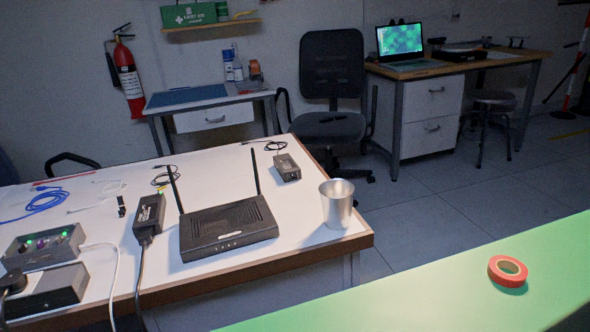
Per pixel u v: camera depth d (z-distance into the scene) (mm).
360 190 2175
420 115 2046
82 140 2080
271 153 997
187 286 554
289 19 2135
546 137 2653
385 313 489
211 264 585
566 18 2768
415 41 2116
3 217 790
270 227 621
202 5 1768
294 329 478
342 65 2147
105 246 655
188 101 1737
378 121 2346
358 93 2160
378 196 2092
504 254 572
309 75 2193
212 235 613
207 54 2082
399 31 2081
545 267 536
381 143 2369
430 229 1759
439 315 477
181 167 963
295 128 1972
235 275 573
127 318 945
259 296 649
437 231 1739
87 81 1950
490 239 1645
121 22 1875
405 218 1865
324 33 2139
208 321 639
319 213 697
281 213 709
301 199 752
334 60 2154
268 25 2114
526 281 515
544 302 477
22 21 1736
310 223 669
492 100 2117
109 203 809
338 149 2647
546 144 2539
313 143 1860
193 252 583
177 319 615
